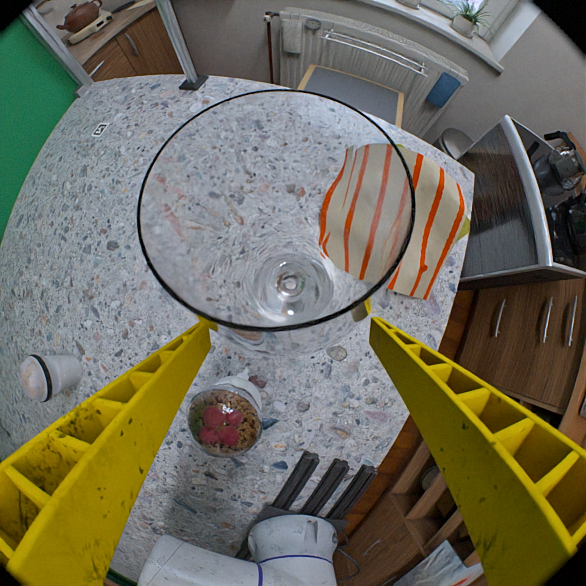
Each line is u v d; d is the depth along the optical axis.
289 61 0.839
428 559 0.465
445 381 0.056
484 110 0.685
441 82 0.591
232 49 0.905
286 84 1.014
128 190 0.456
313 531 0.360
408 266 0.403
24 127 0.335
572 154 0.235
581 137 0.303
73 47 0.376
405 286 0.412
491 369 0.836
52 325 0.445
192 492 0.433
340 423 0.439
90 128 0.465
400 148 0.351
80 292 0.448
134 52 0.597
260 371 0.443
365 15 0.496
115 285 0.449
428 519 0.795
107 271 0.450
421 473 1.065
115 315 0.446
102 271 0.450
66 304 0.447
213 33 0.775
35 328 0.445
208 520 0.429
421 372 0.056
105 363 0.443
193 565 0.200
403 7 0.380
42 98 0.329
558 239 0.334
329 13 0.544
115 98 0.468
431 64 0.548
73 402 0.439
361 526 1.118
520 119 0.564
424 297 0.441
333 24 0.533
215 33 0.775
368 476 0.410
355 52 0.663
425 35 0.472
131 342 0.445
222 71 1.117
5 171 0.354
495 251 0.541
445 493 0.801
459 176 0.457
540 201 0.340
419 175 0.356
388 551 0.721
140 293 0.448
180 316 0.446
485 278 0.645
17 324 0.445
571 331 0.424
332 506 0.431
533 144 0.344
